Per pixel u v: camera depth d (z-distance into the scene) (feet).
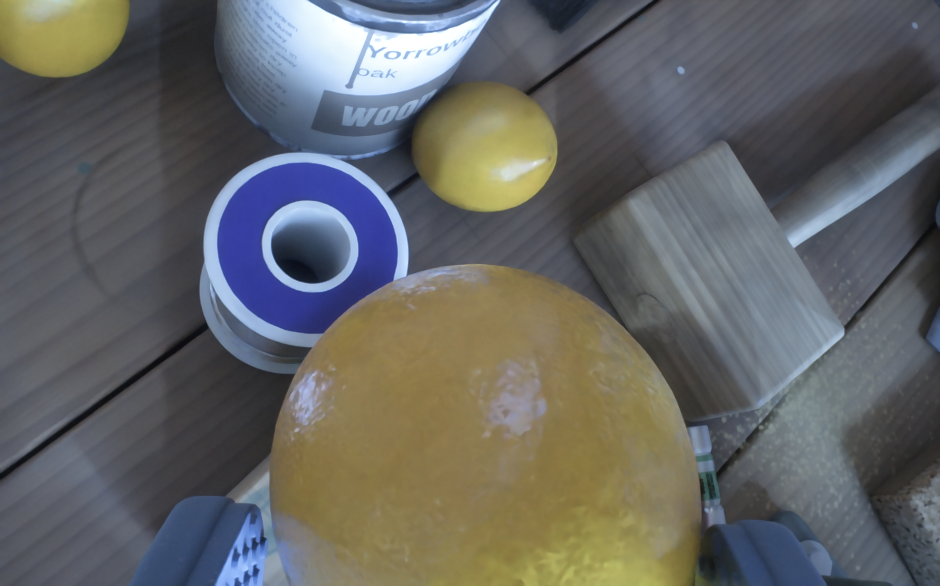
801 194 1.442
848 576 1.365
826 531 1.428
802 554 0.334
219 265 0.961
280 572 0.847
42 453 1.059
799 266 1.301
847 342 1.537
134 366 1.118
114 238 1.146
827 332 1.288
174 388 1.129
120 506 1.075
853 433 1.494
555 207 1.393
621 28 1.530
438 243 1.307
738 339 1.216
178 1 1.253
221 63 1.217
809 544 1.335
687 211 1.241
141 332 1.131
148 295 1.144
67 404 1.081
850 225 1.604
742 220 1.279
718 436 1.398
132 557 1.066
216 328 1.156
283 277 0.978
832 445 1.473
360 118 1.145
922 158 1.593
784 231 1.392
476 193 1.179
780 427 1.444
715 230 1.253
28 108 1.147
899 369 1.564
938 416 1.570
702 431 1.336
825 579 1.185
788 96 1.625
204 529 0.326
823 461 1.456
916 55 1.775
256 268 0.973
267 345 1.087
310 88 1.077
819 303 1.297
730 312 1.224
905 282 1.618
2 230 1.101
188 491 1.106
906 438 1.532
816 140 1.624
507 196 1.181
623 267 1.287
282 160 1.014
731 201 1.281
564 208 1.398
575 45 1.482
